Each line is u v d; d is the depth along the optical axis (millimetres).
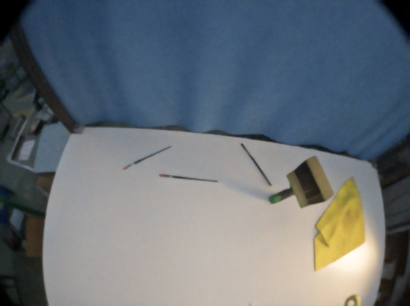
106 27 219
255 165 566
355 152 619
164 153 555
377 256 386
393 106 259
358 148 587
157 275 380
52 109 391
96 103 492
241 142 603
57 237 365
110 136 567
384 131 398
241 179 538
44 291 576
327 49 236
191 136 595
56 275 290
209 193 508
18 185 1038
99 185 480
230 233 458
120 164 522
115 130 581
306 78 343
